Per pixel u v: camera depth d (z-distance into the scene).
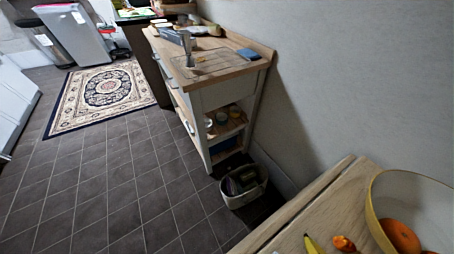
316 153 0.625
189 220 0.932
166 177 1.128
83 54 2.280
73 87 1.996
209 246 0.843
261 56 0.632
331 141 0.541
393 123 0.370
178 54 0.663
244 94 0.717
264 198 1.028
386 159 0.414
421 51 0.291
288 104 0.654
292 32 0.507
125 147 1.321
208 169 1.073
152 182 1.100
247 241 0.362
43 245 0.840
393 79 0.340
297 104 0.610
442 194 0.303
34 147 1.312
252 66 0.585
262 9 0.577
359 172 0.403
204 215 0.952
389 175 0.325
